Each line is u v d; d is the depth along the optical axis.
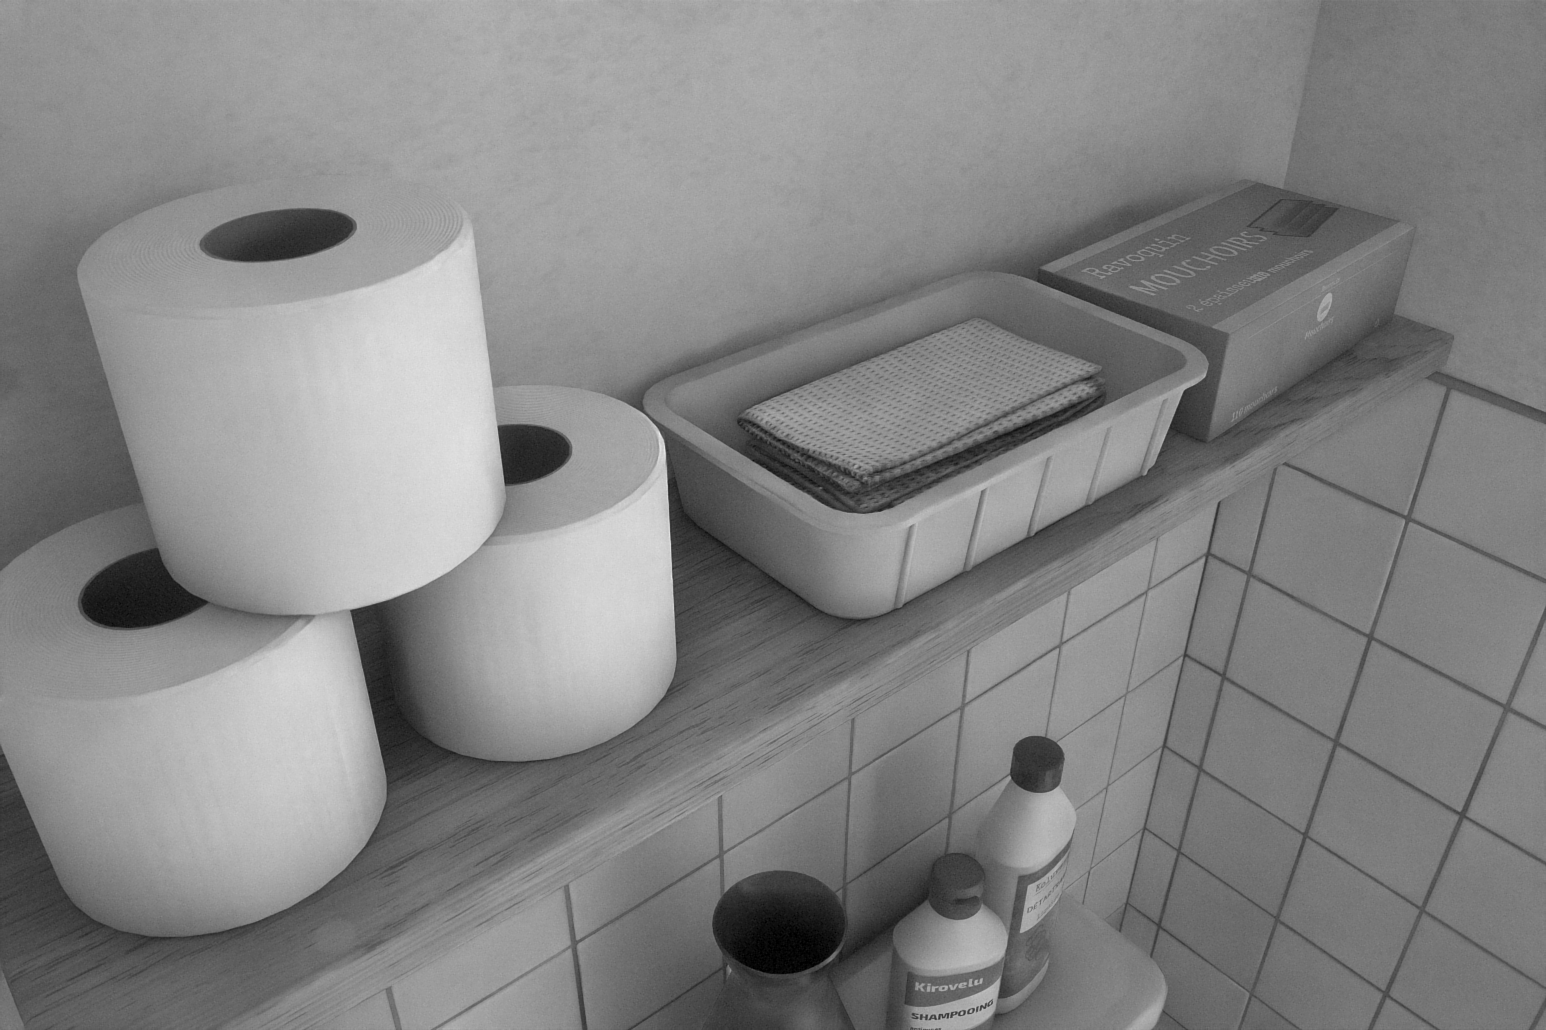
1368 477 0.939
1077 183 0.758
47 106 0.395
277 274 0.343
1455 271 0.843
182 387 0.336
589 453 0.456
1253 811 1.139
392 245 0.360
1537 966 0.965
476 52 0.482
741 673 0.506
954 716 0.916
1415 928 1.045
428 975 0.672
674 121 0.554
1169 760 1.198
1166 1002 1.320
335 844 0.411
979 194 0.705
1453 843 0.988
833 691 0.499
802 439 0.557
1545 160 0.775
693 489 0.573
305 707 0.383
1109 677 1.056
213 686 0.354
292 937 0.397
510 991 0.722
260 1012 0.376
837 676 0.505
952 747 0.934
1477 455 0.868
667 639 0.485
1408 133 0.835
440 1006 0.688
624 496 0.432
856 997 0.900
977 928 0.762
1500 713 0.920
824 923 0.703
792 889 0.713
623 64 0.525
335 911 0.406
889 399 0.591
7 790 0.449
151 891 0.383
